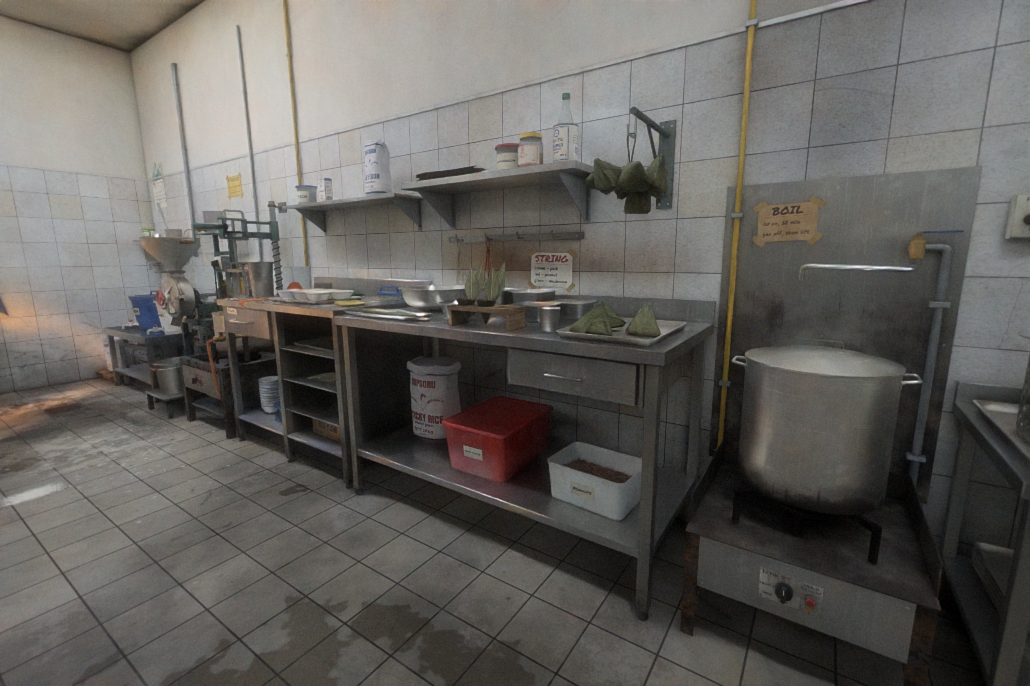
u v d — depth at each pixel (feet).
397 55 7.723
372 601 4.684
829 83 4.591
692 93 5.297
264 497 6.733
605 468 5.473
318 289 8.395
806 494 3.774
